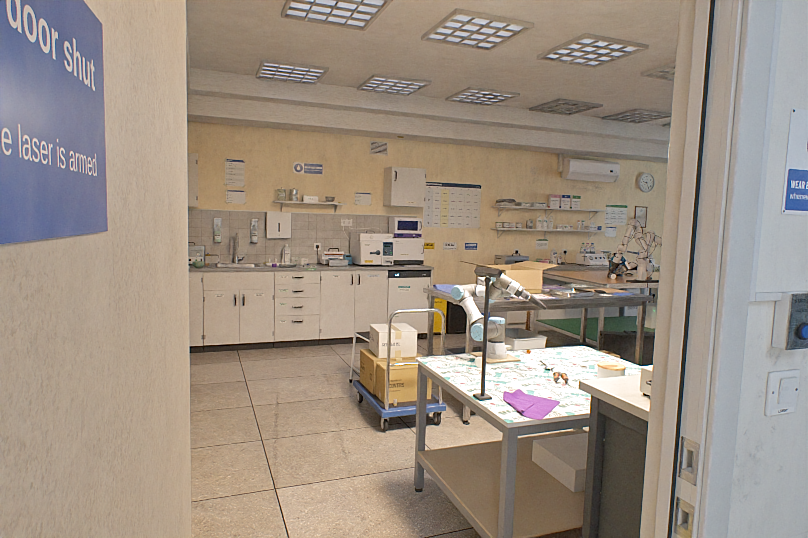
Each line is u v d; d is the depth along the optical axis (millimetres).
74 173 216
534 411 2078
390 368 3738
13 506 167
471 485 2490
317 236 6438
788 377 1062
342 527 2523
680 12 1046
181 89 565
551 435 3102
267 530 2481
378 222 6703
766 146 968
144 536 371
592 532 1932
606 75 4974
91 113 239
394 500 2778
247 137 6040
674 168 1053
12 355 166
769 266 1022
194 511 2621
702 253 996
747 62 925
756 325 1026
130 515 328
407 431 3683
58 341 205
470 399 2237
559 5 3405
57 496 204
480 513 2254
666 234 1072
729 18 941
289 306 5818
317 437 3539
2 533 159
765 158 971
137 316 347
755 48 929
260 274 5671
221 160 5964
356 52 4500
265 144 6119
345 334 6085
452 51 4398
